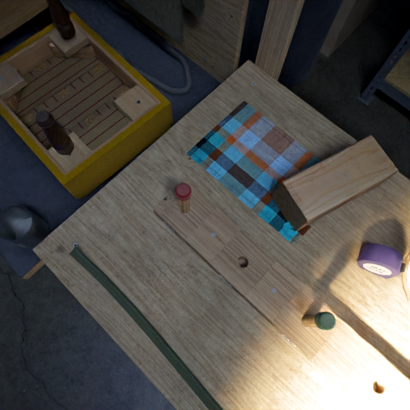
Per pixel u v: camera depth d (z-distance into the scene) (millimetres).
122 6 1133
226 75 992
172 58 1068
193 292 669
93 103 947
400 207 726
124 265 685
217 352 635
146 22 1103
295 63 1725
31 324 1500
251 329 648
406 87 1666
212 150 766
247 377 622
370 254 634
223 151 765
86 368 1445
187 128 784
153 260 689
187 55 1067
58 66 986
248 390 616
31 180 936
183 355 633
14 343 1475
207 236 672
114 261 688
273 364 629
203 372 625
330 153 766
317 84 1902
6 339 1480
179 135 778
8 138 977
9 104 905
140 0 861
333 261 690
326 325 523
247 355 634
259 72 834
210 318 654
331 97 1876
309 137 778
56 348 1469
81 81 972
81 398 1410
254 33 1558
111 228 709
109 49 923
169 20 833
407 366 629
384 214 721
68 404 1403
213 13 845
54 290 1546
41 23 1044
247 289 640
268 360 631
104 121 929
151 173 748
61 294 1540
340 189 642
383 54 1969
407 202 730
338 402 610
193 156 761
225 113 797
